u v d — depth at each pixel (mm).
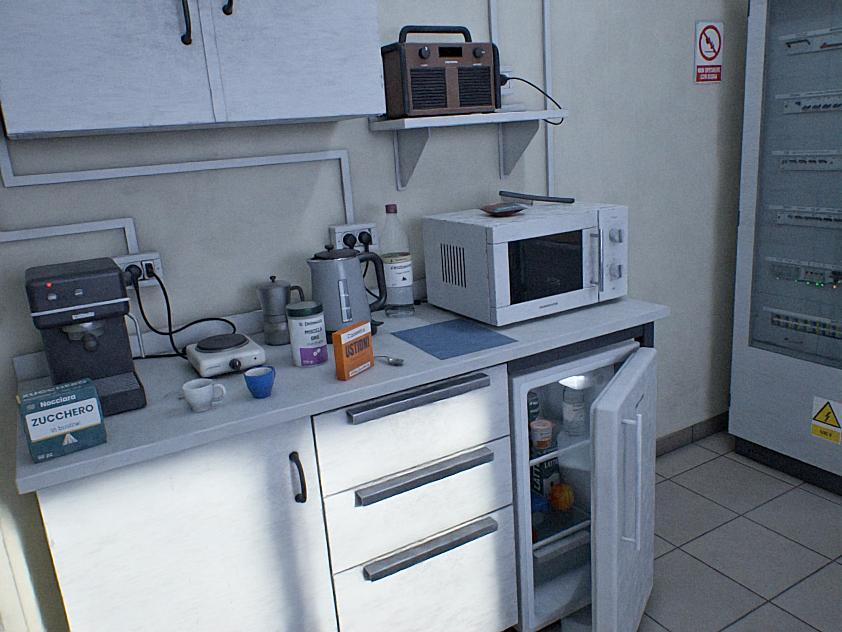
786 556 2189
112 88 1342
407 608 1624
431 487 1590
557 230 1754
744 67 2705
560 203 2018
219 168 1750
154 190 1696
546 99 2231
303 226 1909
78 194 1613
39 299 1261
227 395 1417
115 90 1346
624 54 2379
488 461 1619
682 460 2845
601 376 1835
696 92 2596
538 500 2093
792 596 2008
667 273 2710
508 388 1698
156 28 1361
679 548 2269
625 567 1666
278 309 1722
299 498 1403
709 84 2623
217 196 1775
